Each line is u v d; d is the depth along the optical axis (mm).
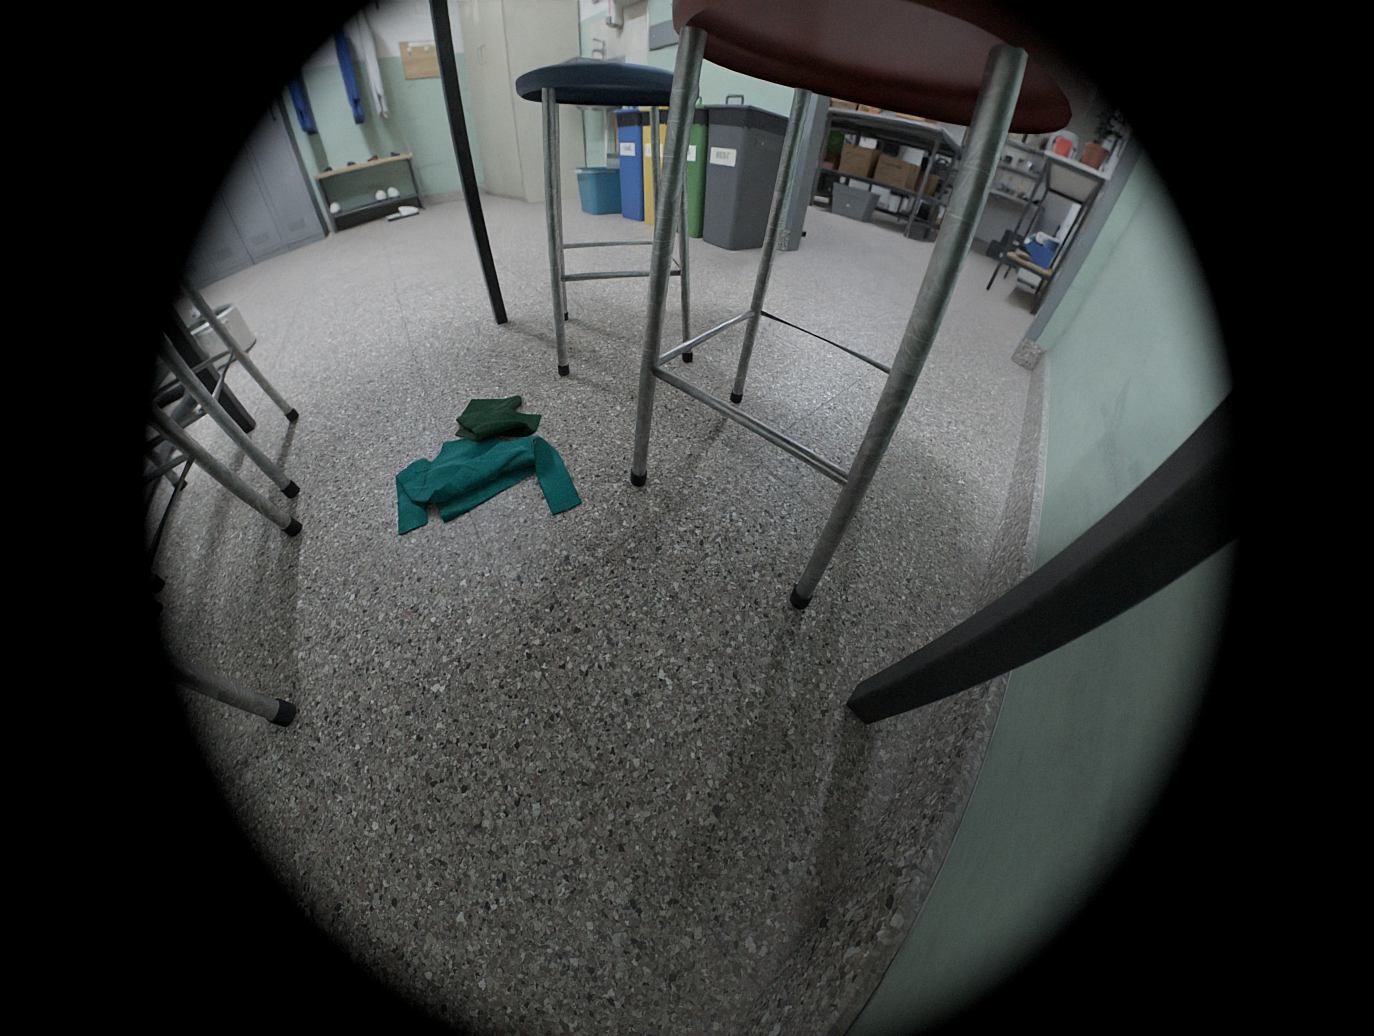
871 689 270
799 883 212
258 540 339
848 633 356
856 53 206
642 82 347
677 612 359
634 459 440
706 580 387
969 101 215
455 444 479
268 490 394
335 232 1930
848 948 147
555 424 541
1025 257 1667
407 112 1948
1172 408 194
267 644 264
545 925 180
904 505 490
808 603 365
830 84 275
